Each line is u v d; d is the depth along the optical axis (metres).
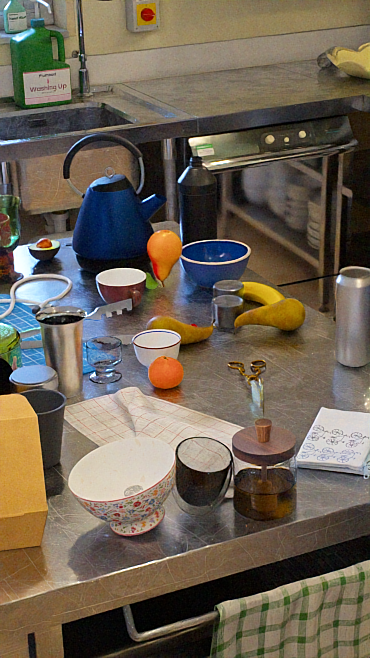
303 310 2.376
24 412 1.722
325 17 4.872
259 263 4.300
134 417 2.026
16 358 2.144
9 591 1.626
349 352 2.218
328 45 4.913
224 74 4.680
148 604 1.950
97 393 2.167
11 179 3.883
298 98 4.264
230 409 2.094
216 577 1.734
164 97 4.344
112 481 1.791
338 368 2.232
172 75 4.675
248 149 4.136
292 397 2.129
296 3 4.799
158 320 2.309
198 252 2.692
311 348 2.317
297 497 1.823
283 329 2.379
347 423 2.001
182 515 1.787
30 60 4.265
